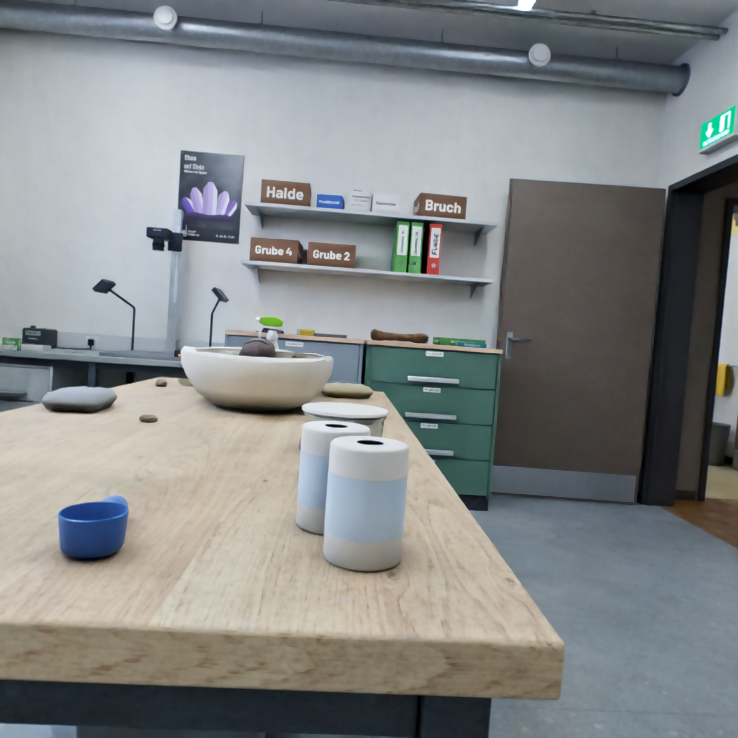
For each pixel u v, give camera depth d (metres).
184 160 3.778
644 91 3.914
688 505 3.926
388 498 0.462
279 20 3.692
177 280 3.692
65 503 0.579
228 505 0.611
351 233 3.862
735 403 5.628
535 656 0.371
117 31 3.514
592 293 3.767
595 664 1.827
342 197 3.588
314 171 3.829
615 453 3.813
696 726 1.552
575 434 3.812
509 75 3.691
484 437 3.385
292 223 3.839
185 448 0.879
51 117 3.727
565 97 3.889
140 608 0.378
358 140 3.834
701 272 3.999
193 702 0.407
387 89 3.826
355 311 3.890
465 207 3.625
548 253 3.761
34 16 3.463
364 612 0.394
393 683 0.367
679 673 1.809
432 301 3.914
